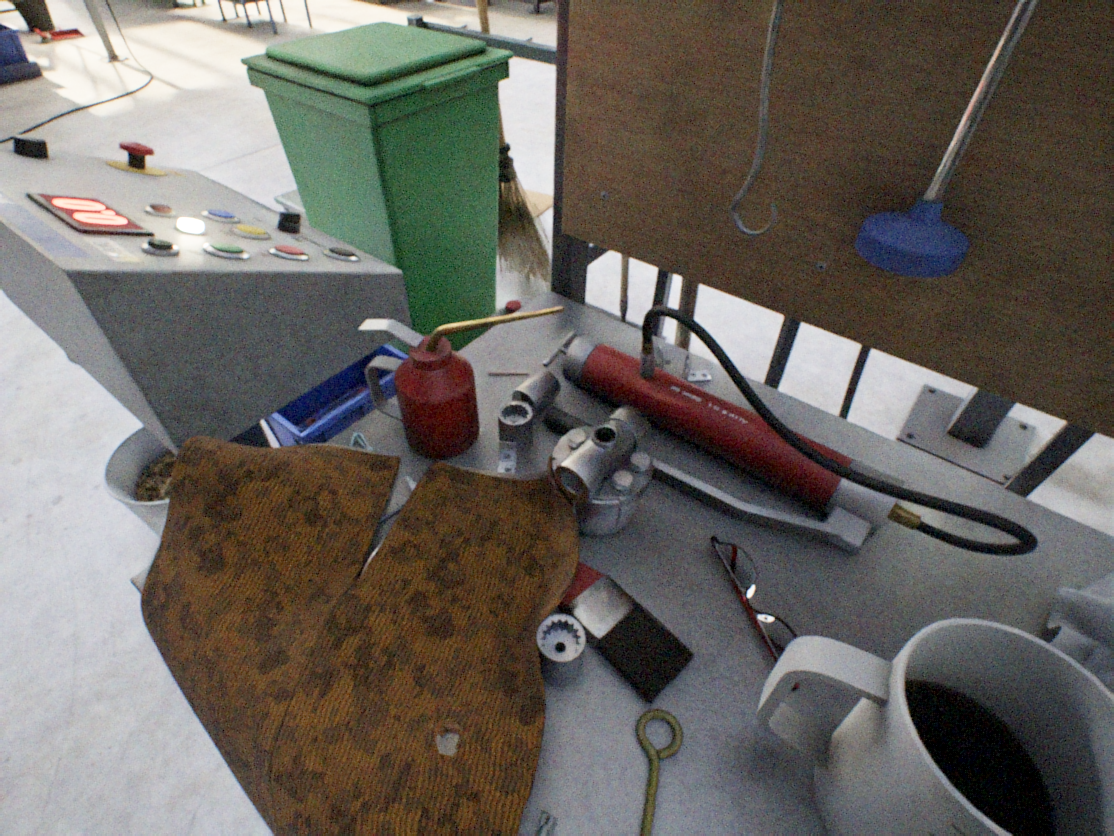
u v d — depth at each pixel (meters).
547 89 4.274
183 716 1.225
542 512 0.546
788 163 0.525
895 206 0.491
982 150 0.435
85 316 0.500
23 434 1.805
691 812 0.393
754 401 0.499
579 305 0.819
